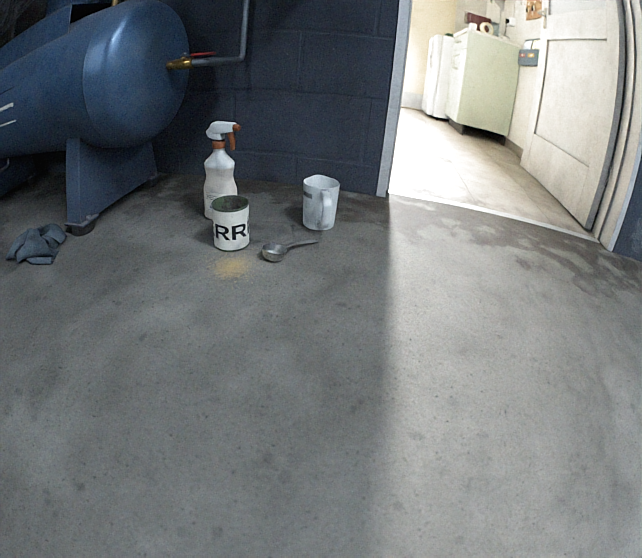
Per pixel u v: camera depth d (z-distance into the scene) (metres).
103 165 0.801
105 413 0.398
